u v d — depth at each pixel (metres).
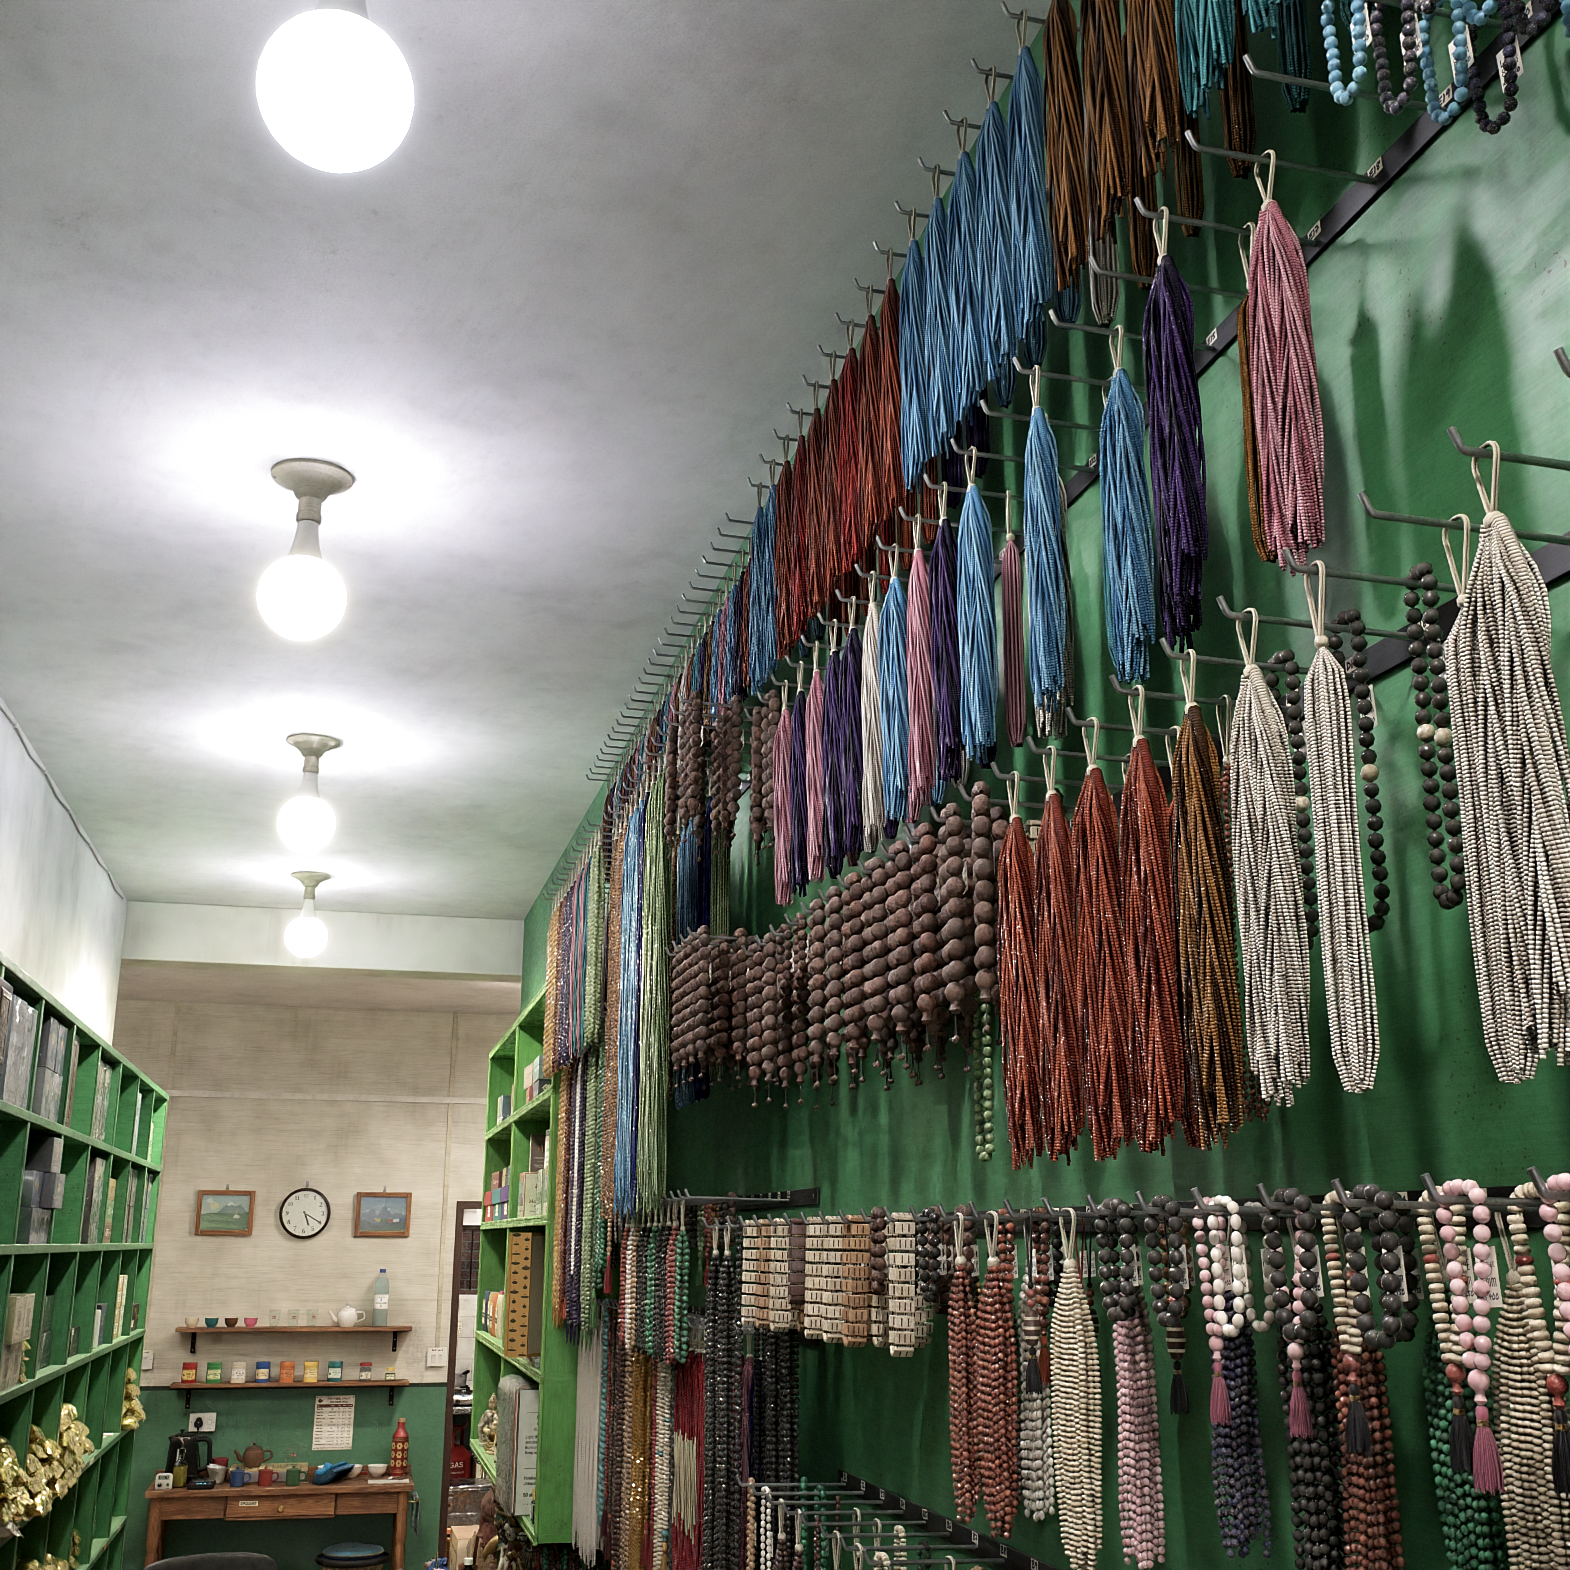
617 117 1.914
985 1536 1.621
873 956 1.699
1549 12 0.963
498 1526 5.130
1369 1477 0.964
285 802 4.917
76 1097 4.242
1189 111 1.119
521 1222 4.249
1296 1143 1.145
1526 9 0.983
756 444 2.695
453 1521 10.983
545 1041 3.757
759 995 2.175
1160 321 1.151
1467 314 1.025
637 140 1.954
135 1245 5.301
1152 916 1.100
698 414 2.599
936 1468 1.774
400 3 1.740
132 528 3.028
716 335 2.372
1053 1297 1.410
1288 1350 0.981
